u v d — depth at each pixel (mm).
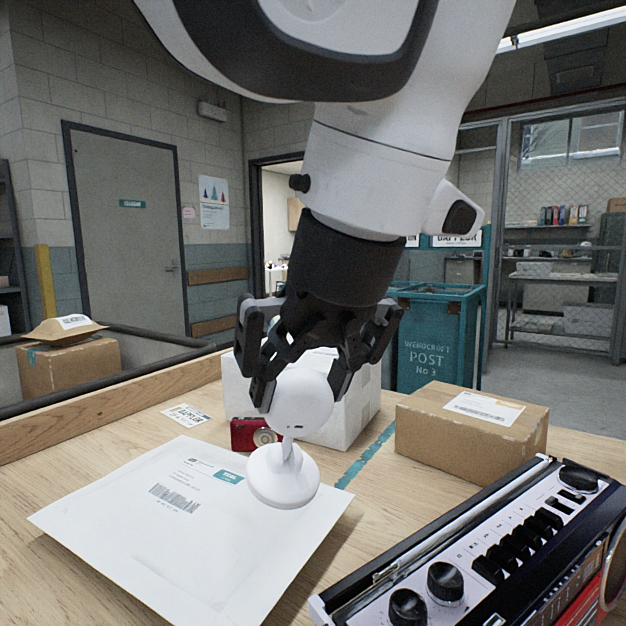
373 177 210
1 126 2808
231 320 4385
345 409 654
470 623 259
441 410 619
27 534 488
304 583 413
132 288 3377
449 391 696
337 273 245
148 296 3512
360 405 713
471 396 672
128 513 450
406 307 2118
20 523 507
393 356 2291
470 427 568
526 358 3983
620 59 4876
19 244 2928
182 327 3853
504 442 538
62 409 709
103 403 772
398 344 2324
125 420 799
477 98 6157
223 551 388
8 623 373
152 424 780
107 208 3139
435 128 204
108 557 410
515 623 259
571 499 385
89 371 1223
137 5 227
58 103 2795
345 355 341
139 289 3433
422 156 207
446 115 204
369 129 201
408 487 571
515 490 392
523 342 4593
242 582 369
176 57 237
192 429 757
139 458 599
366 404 744
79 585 414
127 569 394
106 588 410
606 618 371
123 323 3336
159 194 3518
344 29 149
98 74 3005
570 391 3115
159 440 716
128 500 464
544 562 307
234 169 4266
